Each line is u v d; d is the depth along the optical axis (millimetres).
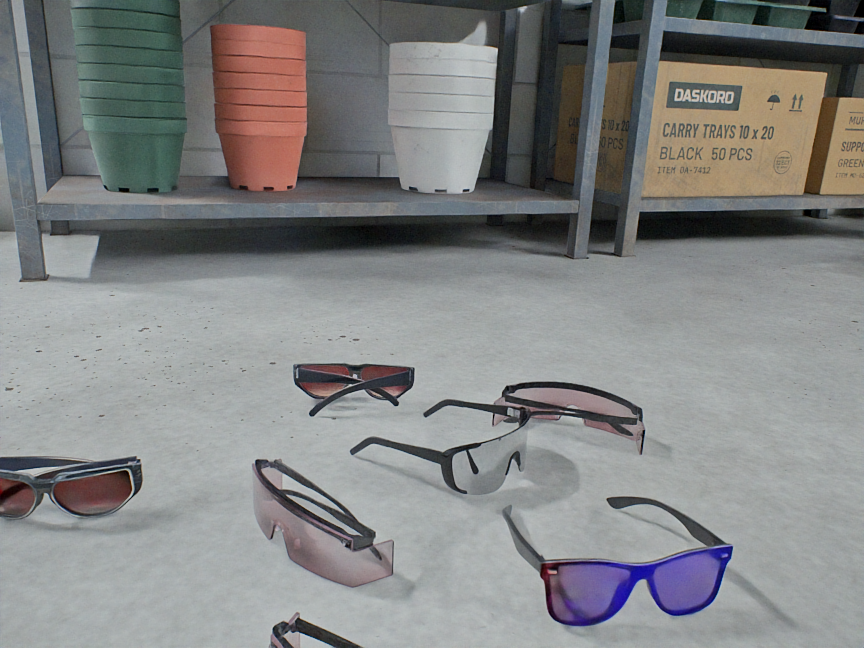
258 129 1520
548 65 2044
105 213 1326
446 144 1634
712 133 1811
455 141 1635
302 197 1524
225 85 1507
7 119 1228
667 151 1777
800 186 1974
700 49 2066
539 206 1644
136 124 1406
